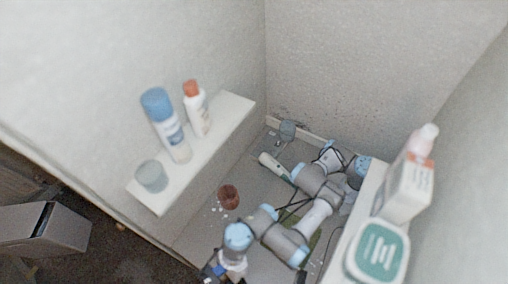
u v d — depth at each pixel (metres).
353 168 0.853
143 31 0.440
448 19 0.523
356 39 0.696
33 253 1.547
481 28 0.500
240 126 1.008
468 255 0.297
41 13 0.292
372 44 0.679
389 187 0.491
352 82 0.816
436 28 0.550
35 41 0.299
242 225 0.568
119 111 0.470
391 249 0.443
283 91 1.035
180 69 0.577
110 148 0.485
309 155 1.124
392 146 0.913
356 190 0.906
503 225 0.263
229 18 0.652
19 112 0.314
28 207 1.434
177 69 0.568
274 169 0.997
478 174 0.354
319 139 1.105
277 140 1.145
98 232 1.786
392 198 0.435
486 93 0.434
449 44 0.558
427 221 0.464
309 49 0.815
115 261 1.649
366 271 0.421
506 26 0.472
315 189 0.698
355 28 0.673
